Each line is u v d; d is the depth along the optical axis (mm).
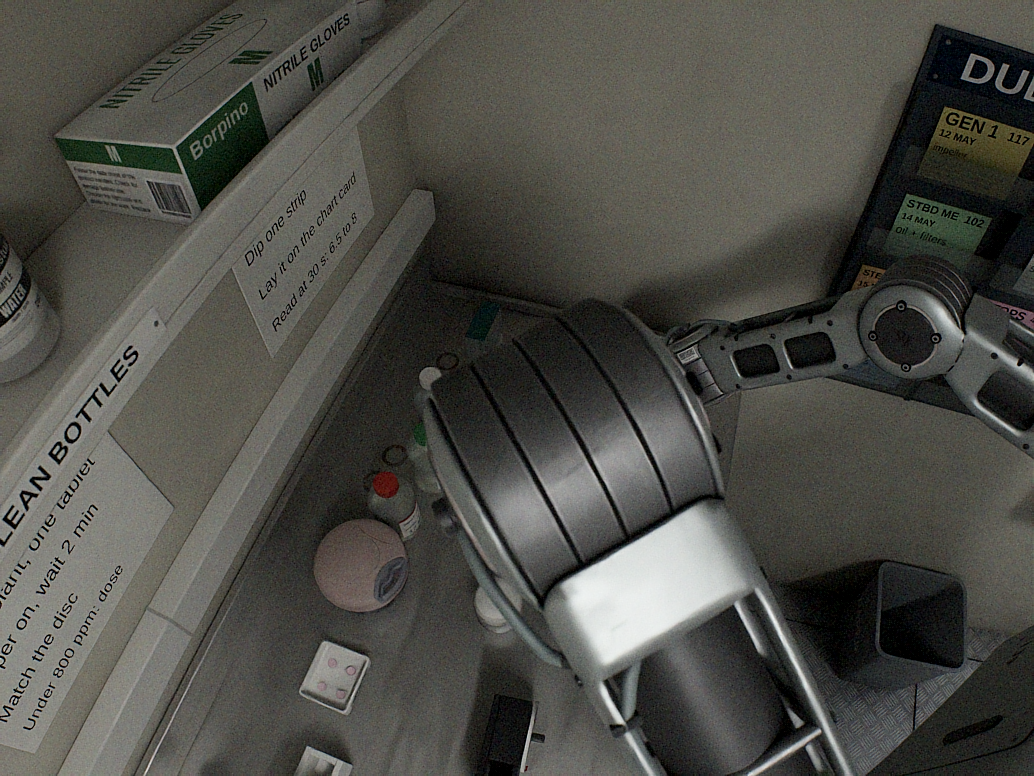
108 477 543
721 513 219
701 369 711
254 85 418
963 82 633
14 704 456
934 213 772
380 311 1061
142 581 619
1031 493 1113
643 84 804
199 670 724
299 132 441
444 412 221
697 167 872
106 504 546
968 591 1464
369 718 760
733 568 215
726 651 225
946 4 583
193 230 369
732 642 228
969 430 1053
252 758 724
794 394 1149
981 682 452
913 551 1406
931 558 1404
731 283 1009
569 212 1012
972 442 1073
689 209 931
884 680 1464
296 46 448
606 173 933
